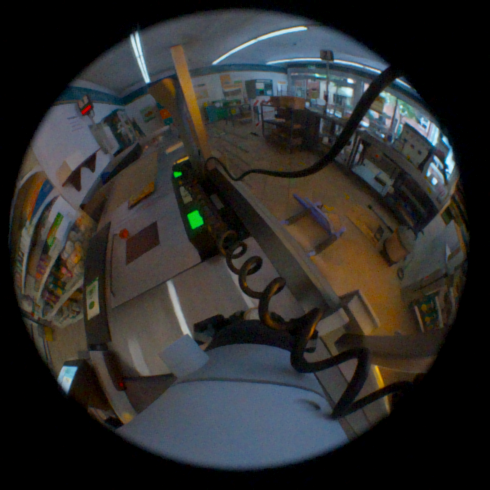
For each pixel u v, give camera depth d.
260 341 0.057
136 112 2.818
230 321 0.157
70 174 0.463
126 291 0.268
